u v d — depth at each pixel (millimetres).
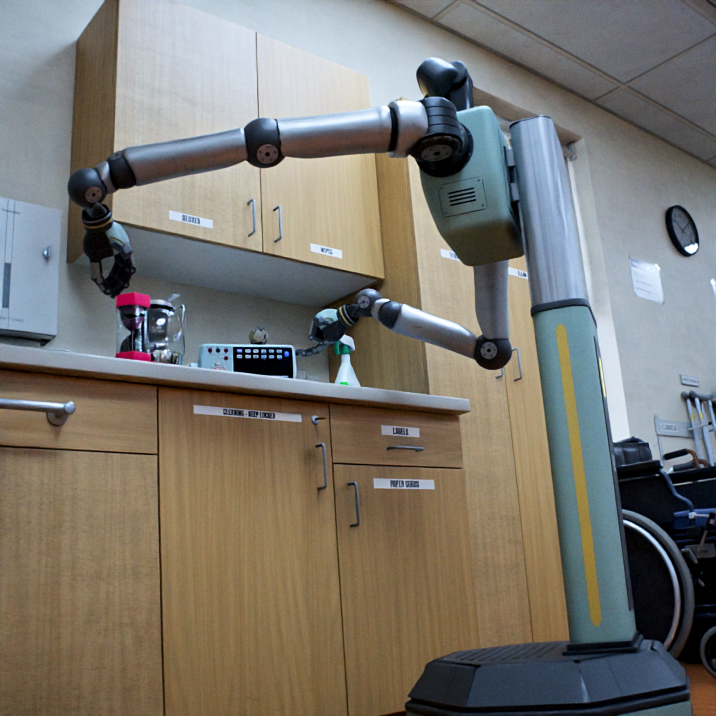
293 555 1921
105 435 1706
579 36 3932
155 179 1621
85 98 2428
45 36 2507
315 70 2743
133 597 1658
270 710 1785
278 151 1629
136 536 1694
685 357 4494
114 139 2198
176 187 2287
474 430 2580
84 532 1628
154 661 1651
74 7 2597
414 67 3612
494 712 1407
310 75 2722
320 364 2883
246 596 1819
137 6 2347
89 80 2421
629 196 4531
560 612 2632
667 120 4745
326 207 2623
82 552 1615
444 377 2553
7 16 2439
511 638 2467
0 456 1560
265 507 1906
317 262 2544
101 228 1635
